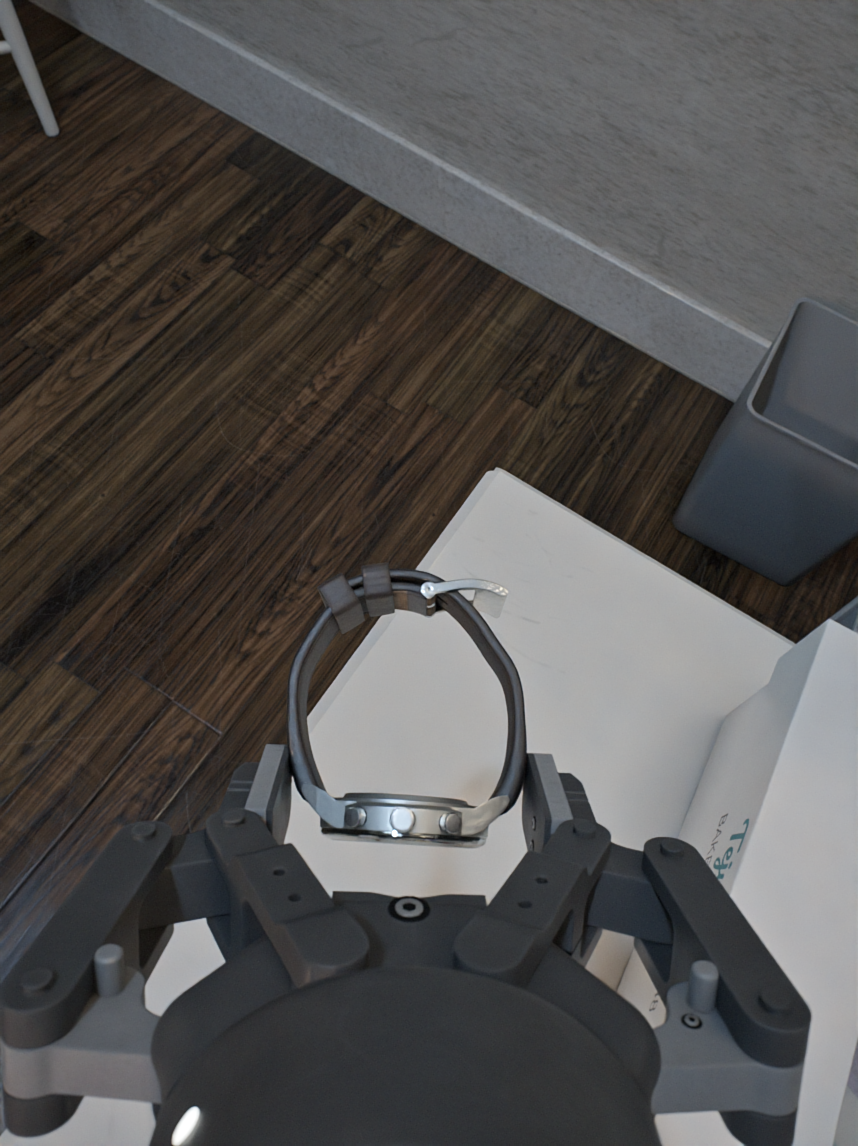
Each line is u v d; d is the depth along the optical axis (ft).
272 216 5.638
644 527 4.979
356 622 0.905
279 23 5.326
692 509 4.787
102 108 5.854
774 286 4.849
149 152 5.737
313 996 0.418
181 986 1.516
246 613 4.436
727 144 4.436
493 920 0.557
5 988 0.522
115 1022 0.535
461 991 0.415
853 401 4.712
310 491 4.795
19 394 4.819
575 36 4.451
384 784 1.710
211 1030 0.503
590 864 0.663
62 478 4.632
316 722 1.749
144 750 4.078
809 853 1.327
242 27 5.490
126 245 5.374
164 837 0.674
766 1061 0.522
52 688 4.148
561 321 5.577
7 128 5.662
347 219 5.714
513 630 1.890
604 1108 0.389
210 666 4.292
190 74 5.918
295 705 0.826
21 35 5.161
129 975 0.572
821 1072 1.198
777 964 0.569
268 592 4.501
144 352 5.049
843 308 4.731
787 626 4.819
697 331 5.248
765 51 4.048
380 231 5.707
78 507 4.571
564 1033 0.417
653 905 0.678
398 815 0.753
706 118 4.399
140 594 4.407
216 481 4.745
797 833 1.338
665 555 4.916
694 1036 0.543
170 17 5.662
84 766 4.014
